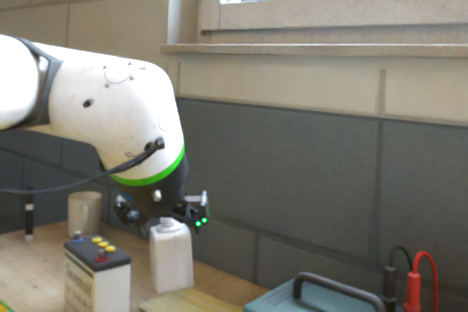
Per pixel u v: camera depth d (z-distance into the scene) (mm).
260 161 918
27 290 821
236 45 933
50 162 1414
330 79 828
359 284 782
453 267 689
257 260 917
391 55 734
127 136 499
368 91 783
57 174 1388
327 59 828
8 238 1060
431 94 719
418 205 726
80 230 1090
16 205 1554
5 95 452
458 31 779
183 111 1059
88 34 1306
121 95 488
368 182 778
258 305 592
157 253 715
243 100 951
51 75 499
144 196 584
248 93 942
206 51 984
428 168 718
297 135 867
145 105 491
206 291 868
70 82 501
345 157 806
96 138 507
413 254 727
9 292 810
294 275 862
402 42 837
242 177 945
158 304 789
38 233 1108
